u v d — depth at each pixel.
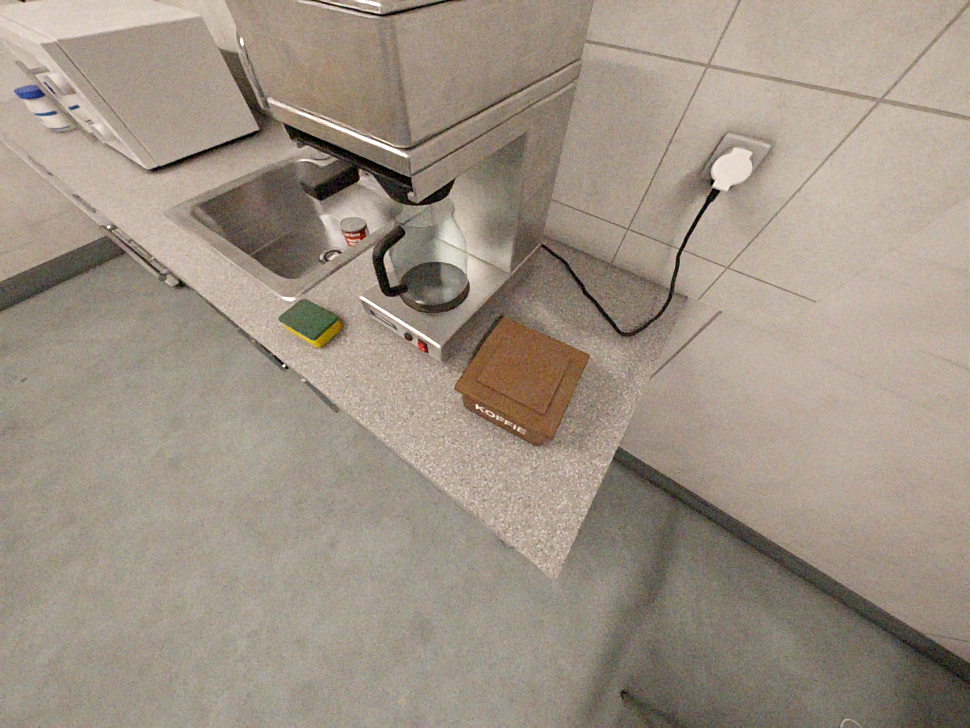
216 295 0.621
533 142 0.403
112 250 1.973
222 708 0.926
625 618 1.062
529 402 0.419
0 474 1.270
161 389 1.495
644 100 0.473
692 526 1.221
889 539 0.780
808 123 0.395
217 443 1.359
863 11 0.323
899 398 0.551
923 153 0.361
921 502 0.662
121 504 1.219
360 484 1.279
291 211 0.984
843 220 0.437
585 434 0.479
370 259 0.691
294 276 0.896
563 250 0.723
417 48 0.210
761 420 0.758
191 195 0.813
